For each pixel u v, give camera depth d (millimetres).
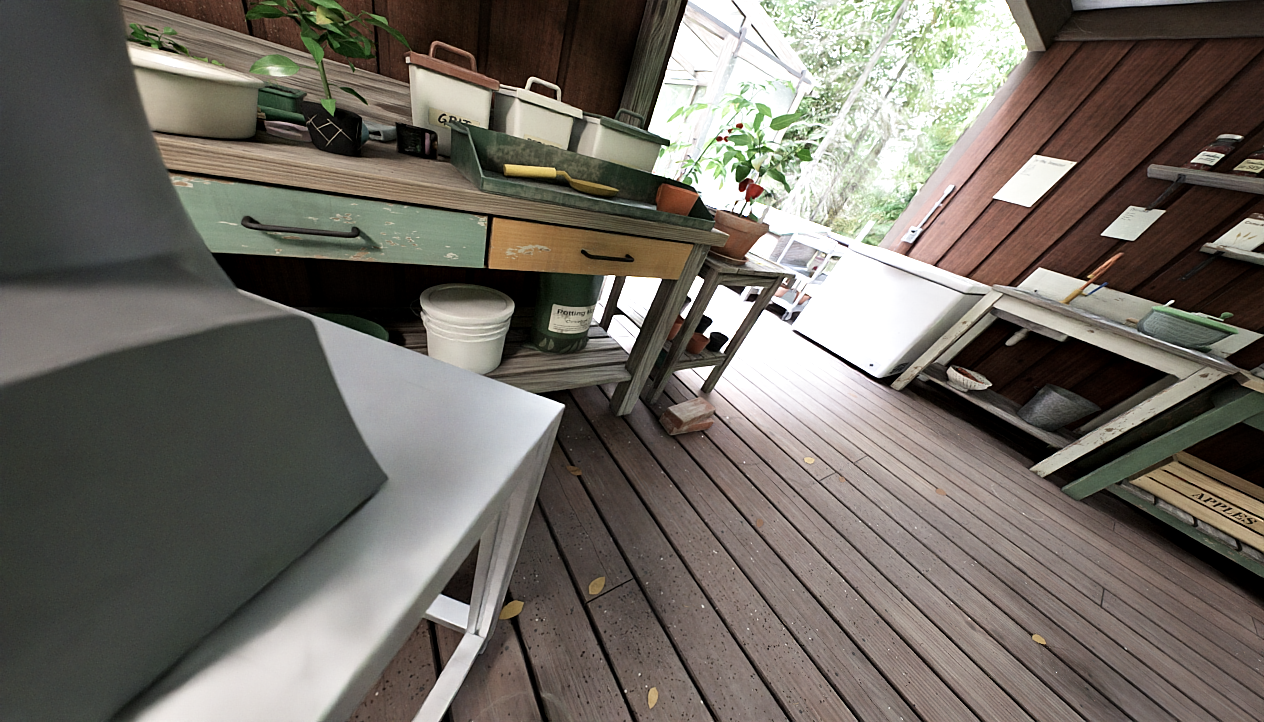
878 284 2351
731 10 2714
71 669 102
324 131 555
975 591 1156
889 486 1505
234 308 109
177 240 135
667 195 888
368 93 882
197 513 116
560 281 1123
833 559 1117
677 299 1116
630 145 974
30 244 96
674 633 826
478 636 628
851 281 2481
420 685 647
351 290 1203
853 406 2047
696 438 1440
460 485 227
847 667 862
